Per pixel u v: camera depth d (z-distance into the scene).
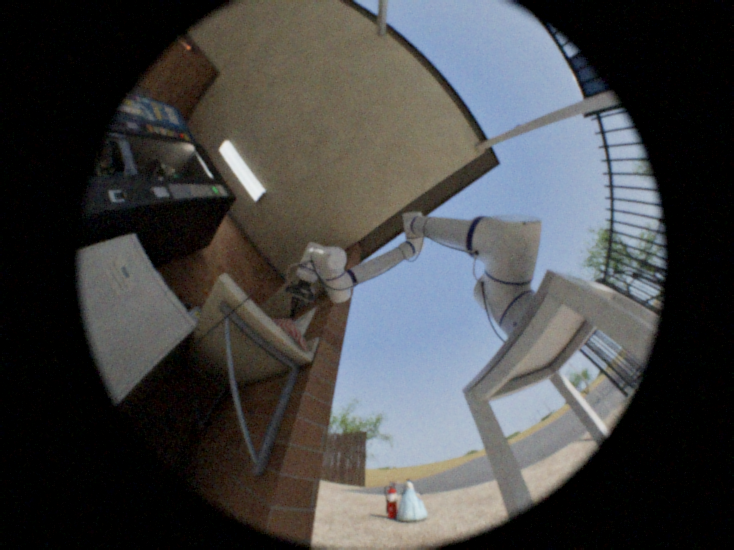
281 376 0.484
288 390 0.368
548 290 0.153
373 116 1.488
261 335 0.418
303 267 0.633
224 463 0.165
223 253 1.520
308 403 0.329
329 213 1.941
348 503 0.771
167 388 0.405
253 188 1.727
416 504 0.471
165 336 0.338
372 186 1.820
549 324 0.140
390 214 1.945
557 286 0.139
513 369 0.177
